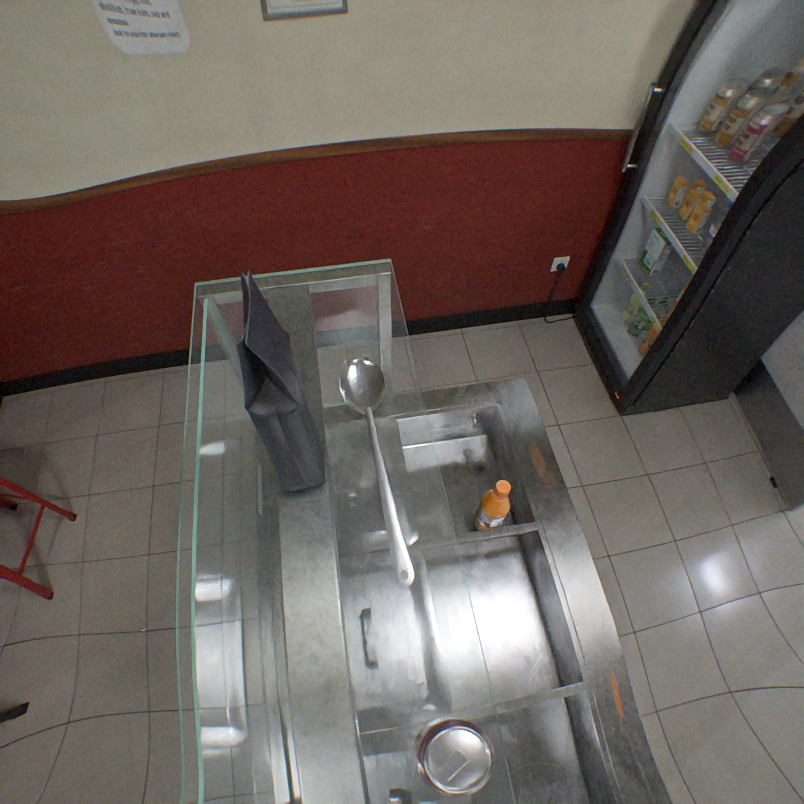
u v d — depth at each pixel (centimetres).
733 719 158.8
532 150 174.6
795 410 188.4
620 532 196.4
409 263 211.5
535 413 120.6
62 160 144.5
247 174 165.3
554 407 227.6
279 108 147.5
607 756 82.0
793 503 194.5
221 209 175.0
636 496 204.4
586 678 89.9
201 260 192.3
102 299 198.4
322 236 192.6
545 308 250.5
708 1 133.2
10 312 191.2
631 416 224.7
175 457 215.7
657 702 162.1
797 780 153.5
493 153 173.7
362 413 68.6
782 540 191.7
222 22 122.3
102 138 141.6
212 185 166.2
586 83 152.7
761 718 159.5
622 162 182.7
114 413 227.9
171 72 130.1
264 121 150.3
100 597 183.4
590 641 93.5
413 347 246.9
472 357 243.2
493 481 127.5
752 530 194.6
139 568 190.0
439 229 199.0
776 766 154.2
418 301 232.0
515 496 117.8
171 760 153.8
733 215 129.7
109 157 147.5
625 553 191.9
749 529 194.9
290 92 143.6
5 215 156.2
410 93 150.4
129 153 148.3
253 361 42.6
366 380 71.7
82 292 192.7
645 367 192.1
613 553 192.0
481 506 109.7
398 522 60.3
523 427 118.5
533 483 110.9
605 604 97.1
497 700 101.3
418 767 38.2
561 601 97.7
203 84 135.2
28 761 155.7
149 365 237.4
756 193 120.6
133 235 176.1
